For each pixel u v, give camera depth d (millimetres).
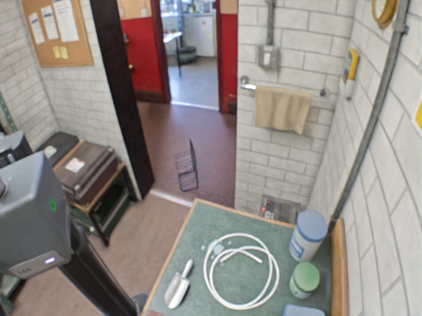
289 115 961
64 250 433
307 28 811
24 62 1464
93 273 731
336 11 730
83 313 1267
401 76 356
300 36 839
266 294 554
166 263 638
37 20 1295
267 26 851
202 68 4538
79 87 1519
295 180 1241
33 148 1686
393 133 379
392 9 382
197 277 604
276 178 1286
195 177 2216
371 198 446
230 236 698
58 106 1769
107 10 1240
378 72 476
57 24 1251
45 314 1223
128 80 1582
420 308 203
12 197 340
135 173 1858
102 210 1724
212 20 4559
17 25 1326
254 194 1424
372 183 453
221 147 2547
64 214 476
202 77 4158
